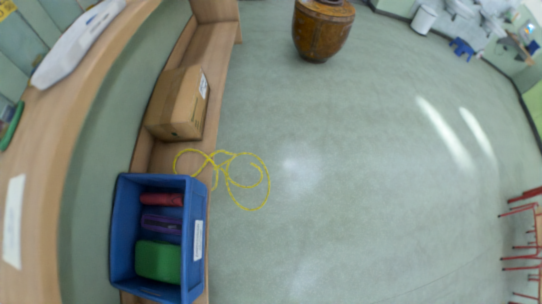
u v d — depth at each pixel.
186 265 0.423
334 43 0.957
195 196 0.560
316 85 1.137
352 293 0.693
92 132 0.406
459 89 1.250
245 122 1.024
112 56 0.158
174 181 0.545
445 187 0.881
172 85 0.655
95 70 0.136
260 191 0.882
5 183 0.074
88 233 0.357
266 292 0.705
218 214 0.837
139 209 0.593
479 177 0.900
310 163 0.938
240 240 0.794
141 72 0.626
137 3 0.191
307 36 0.951
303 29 0.927
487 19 0.919
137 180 0.554
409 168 0.930
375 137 1.001
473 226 0.766
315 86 1.134
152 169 0.689
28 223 0.065
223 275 0.730
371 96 1.120
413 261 0.731
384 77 1.202
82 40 0.127
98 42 0.151
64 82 0.126
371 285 0.702
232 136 0.991
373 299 0.672
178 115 0.600
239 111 1.053
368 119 1.048
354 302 0.674
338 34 0.896
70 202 0.309
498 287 0.520
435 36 1.652
